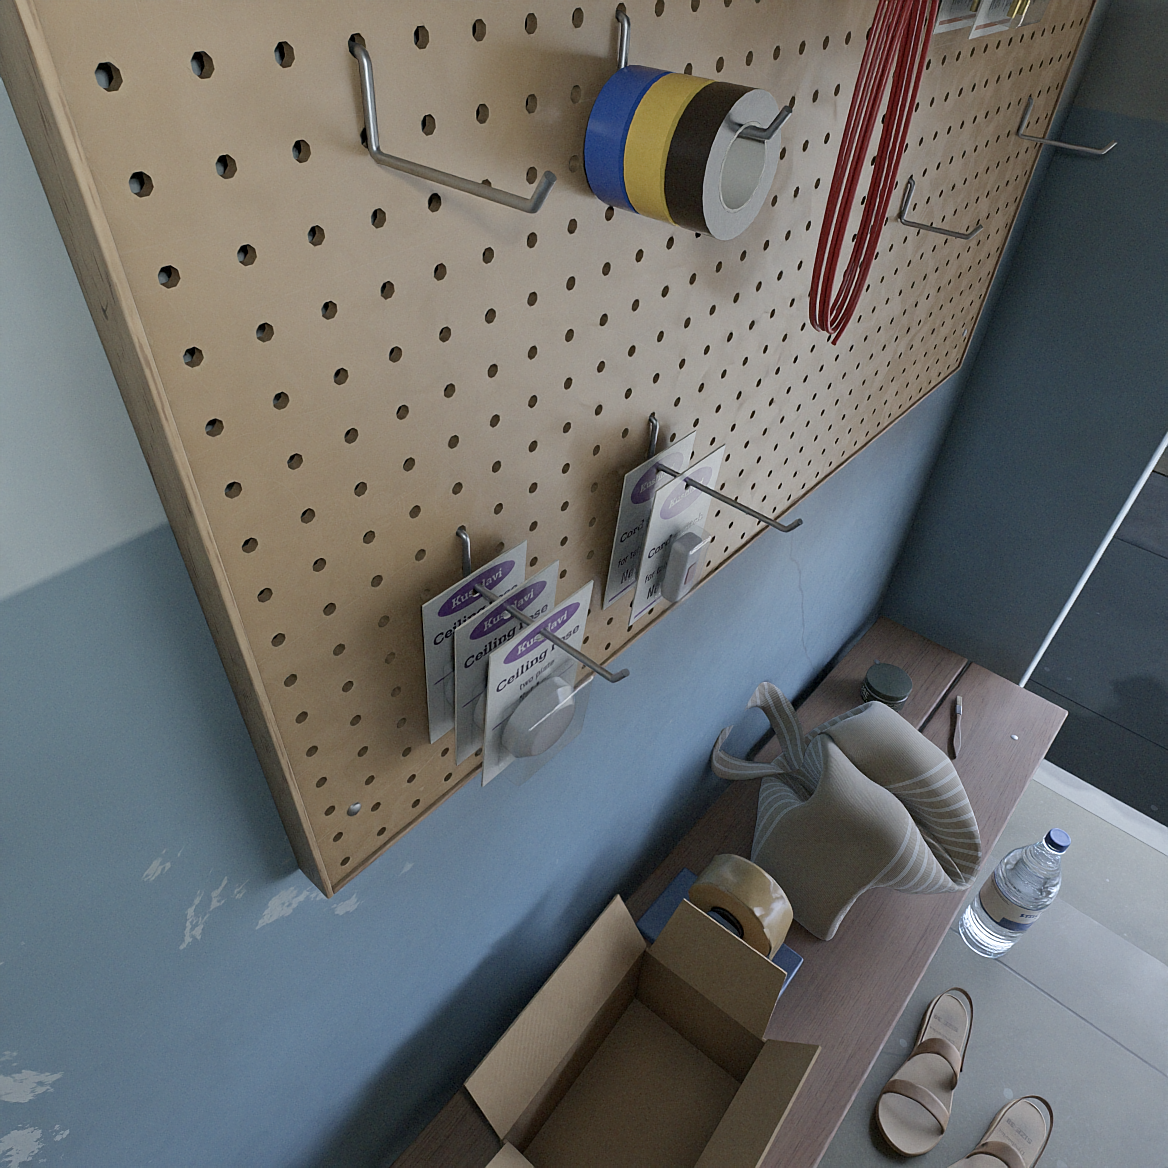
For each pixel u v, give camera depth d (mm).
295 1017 549
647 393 472
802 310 578
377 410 324
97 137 211
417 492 364
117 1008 409
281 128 245
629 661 699
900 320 744
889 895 1014
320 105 250
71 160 206
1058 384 1074
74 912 359
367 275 292
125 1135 464
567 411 421
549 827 737
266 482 300
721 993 785
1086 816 1623
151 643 324
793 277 543
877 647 1335
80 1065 408
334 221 272
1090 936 1440
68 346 251
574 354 403
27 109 208
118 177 218
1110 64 885
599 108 326
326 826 430
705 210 315
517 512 429
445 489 377
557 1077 763
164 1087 472
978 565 1276
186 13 213
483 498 402
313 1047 588
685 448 518
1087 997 1361
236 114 233
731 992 780
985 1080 1262
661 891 1006
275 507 308
